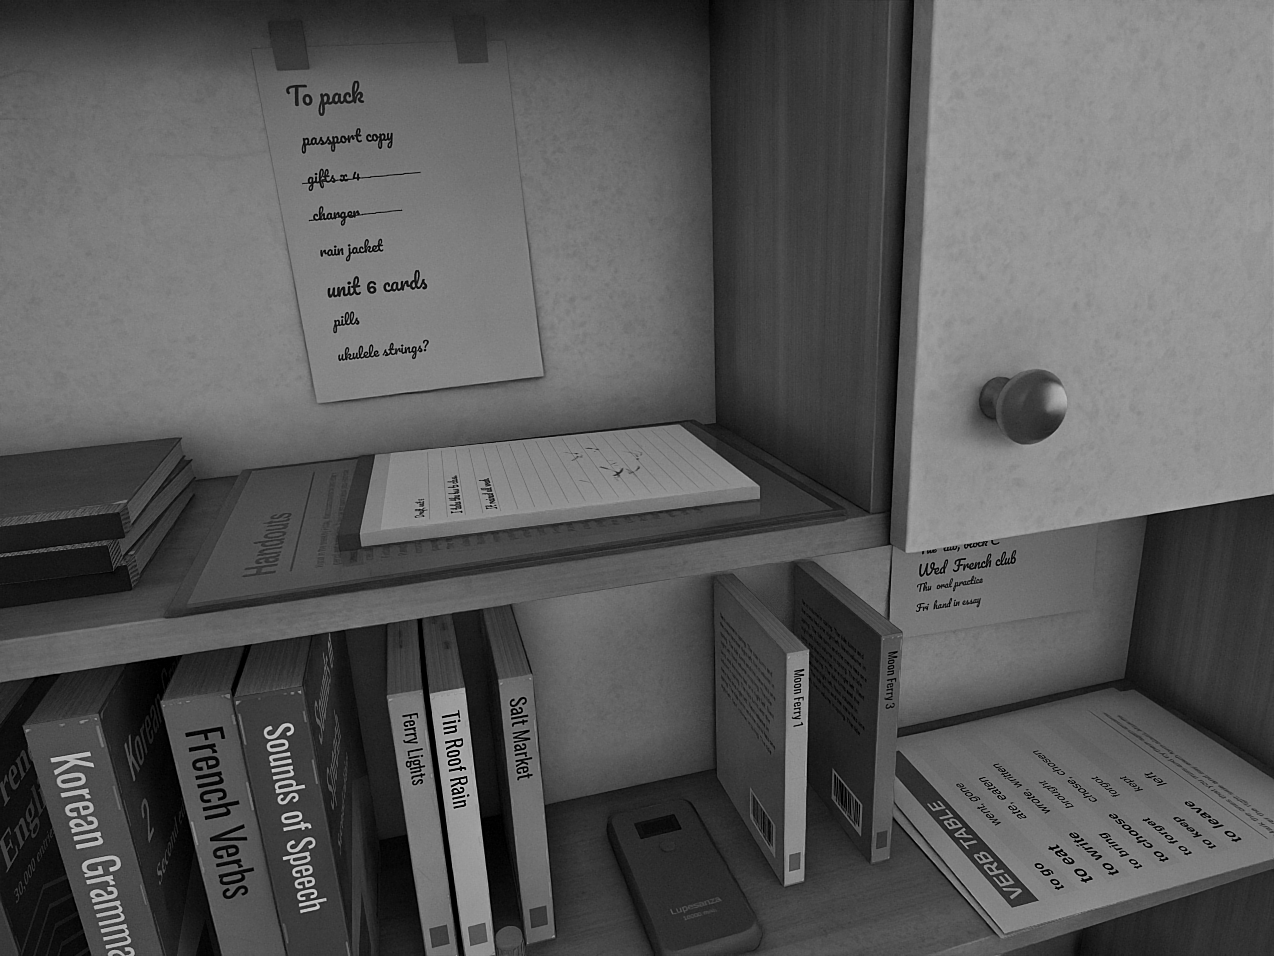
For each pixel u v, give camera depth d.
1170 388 0.431
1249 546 0.683
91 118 0.478
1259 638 0.684
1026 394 0.370
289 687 0.388
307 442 0.558
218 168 0.502
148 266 0.506
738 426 0.590
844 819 0.637
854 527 0.427
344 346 0.545
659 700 0.687
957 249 0.376
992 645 0.768
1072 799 0.657
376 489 0.464
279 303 0.531
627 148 0.563
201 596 0.355
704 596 0.672
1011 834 0.623
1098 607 0.792
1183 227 0.406
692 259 0.596
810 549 0.424
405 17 0.507
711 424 0.629
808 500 0.440
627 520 0.423
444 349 0.561
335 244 0.529
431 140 0.529
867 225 0.401
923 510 0.409
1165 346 0.423
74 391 0.513
